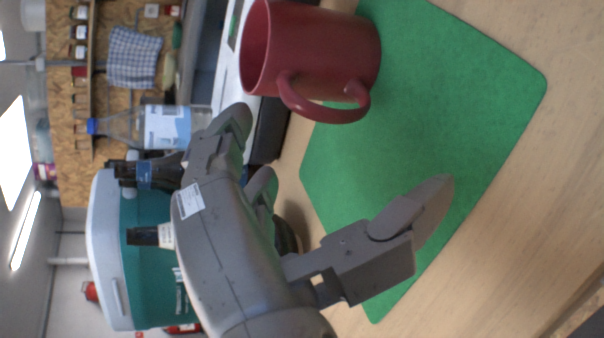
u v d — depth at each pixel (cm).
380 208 28.3
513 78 17.1
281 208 48.2
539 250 15.7
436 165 22.8
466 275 20.3
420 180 24.2
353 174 32.0
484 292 18.9
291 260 14.7
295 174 44.1
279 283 12.6
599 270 12.7
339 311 34.2
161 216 57.6
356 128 31.5
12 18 262.7
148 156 212.8
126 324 61.8
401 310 25.8
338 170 34.3
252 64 31.3
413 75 24.7
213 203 14.6
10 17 258.7
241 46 30.7
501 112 18.0
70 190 234.8
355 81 27.7
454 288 21.2
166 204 60.6
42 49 341.5
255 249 13.3
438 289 22.5
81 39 183.9
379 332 28.1
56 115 201.6
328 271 14.0
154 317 64.0
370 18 29.3
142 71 206.0
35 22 177.7
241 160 20.8
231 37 42.7
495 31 18.2
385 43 27.6
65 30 176.1
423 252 23.7
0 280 246.5
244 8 37.9
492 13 18.2
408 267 14.8
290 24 24.5
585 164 13.5
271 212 25.9
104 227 51.0
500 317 17.5
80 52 176.9
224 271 12.5
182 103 172.9
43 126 211.3
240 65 30.7
